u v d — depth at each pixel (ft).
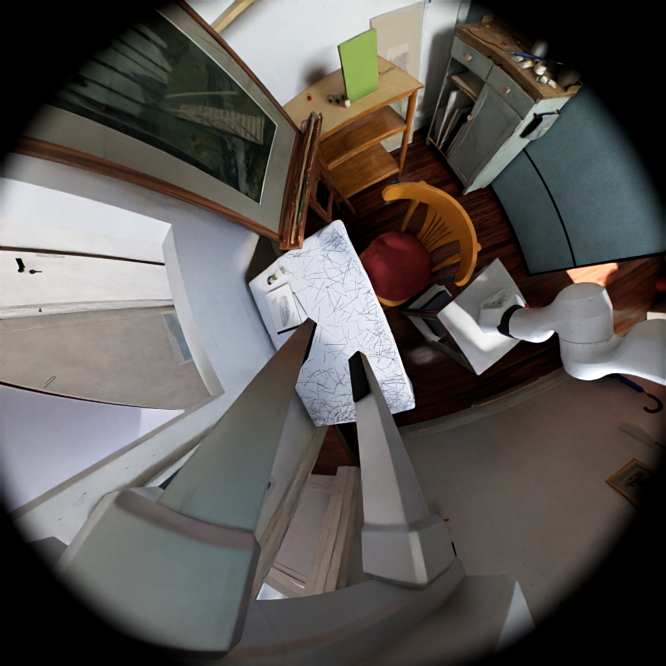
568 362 0.474
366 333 1.759
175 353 2.809
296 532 2.239
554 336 2.192
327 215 2.486
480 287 1.392
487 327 1.357
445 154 2.132
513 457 1.666
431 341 3.240
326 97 1.156
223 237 2.200
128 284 1.695
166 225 1.259
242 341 1.950
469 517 1.307
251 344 2.087
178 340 2.951
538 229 1.538
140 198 0.907
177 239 1.362
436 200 1.205
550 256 1.520
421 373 3.907
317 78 1.052
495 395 3.061
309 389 2.213
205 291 1.624
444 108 1.330
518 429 2.041
